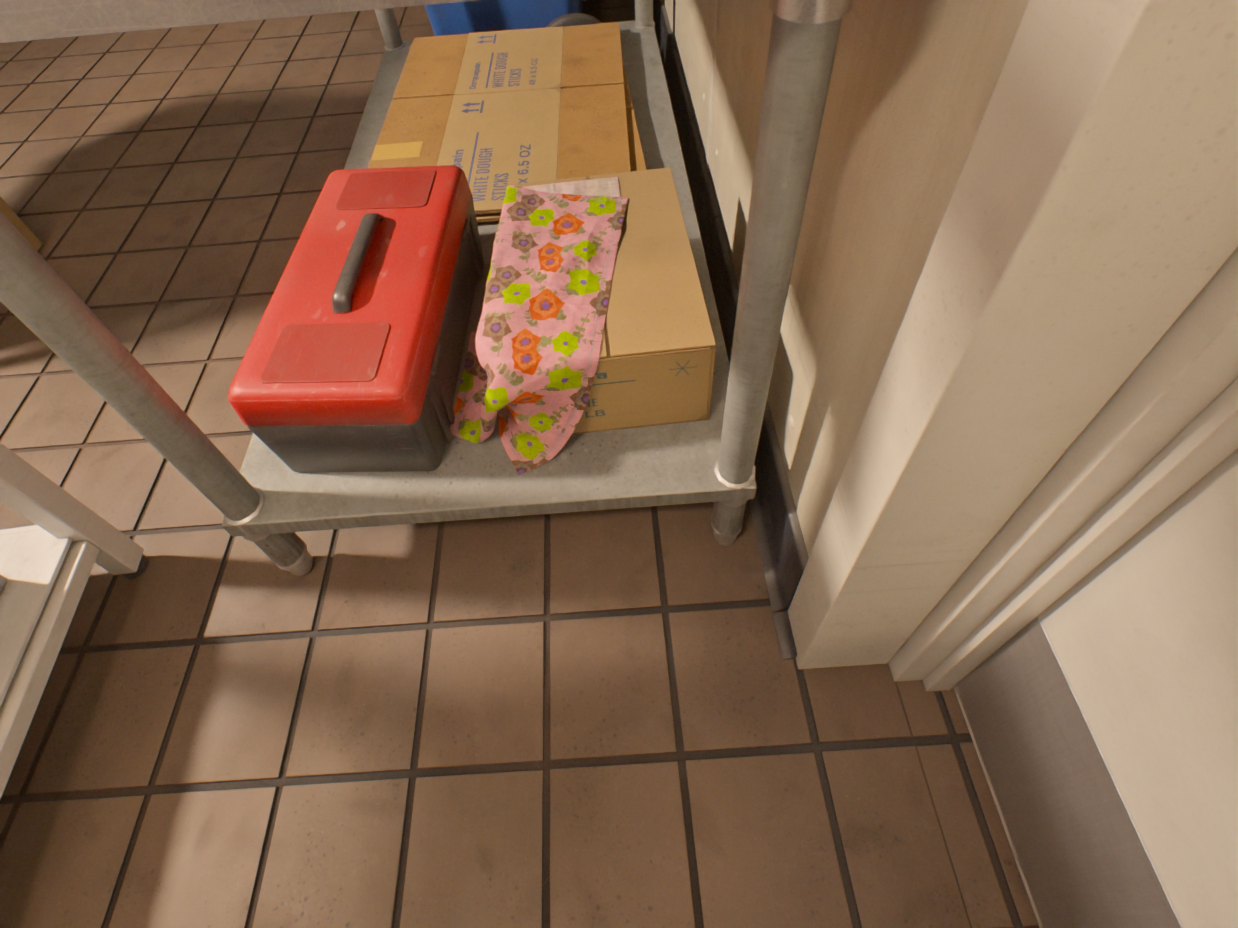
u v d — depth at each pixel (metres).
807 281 0.717
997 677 0.707
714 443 0.849
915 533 0.558
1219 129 0.278
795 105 0.436
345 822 0.772
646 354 0.764
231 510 0.800
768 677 0.841
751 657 0.857
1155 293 0.351
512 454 0.857
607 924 0.699
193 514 1.046
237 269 1.421
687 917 0.698
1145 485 0.447
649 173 0.981
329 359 0.757
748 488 0.807
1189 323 0.362
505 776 0.791
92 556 0.892
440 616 0.917
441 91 1.409
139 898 0.739
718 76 1.129
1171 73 0.258
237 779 0.807
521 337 0.785
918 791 0.754
